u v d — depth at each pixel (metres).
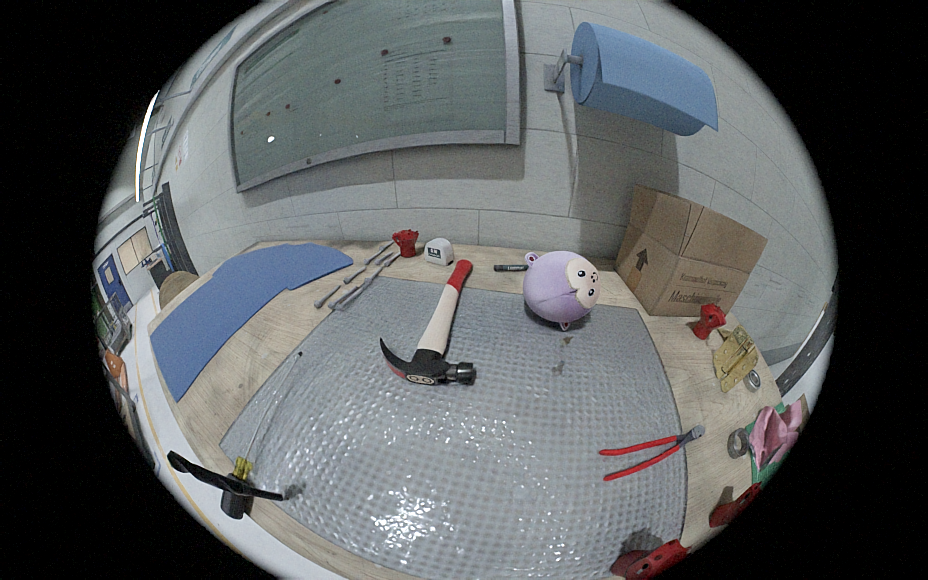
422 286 0.465
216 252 1.058
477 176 0.537
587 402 0.227
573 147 0.436
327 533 0.071
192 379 0.174
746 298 0.482
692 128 0.191
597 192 0.490
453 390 0.256
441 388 0.258
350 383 0.255
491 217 0.601
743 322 0.548
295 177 0.612
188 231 1.048
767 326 0.483
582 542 0.068
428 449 0.186
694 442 0.126
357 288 0.459
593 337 0.326
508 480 0.153
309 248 0.685
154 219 1.428
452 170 0.539
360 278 0.497
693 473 0.087
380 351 0.309
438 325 0.320
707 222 0.216
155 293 1.762
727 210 0.360
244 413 0.173
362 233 0.714
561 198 0.526
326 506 0.104
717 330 0.291
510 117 0.396
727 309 0.305
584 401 0.229
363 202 0.641
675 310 0.340
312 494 0.112
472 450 0.186
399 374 0.257
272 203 0.698
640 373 0.251
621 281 0.480
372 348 0.314
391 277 0.499
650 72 0.129
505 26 0.222
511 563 0.060
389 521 0.105
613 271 0.525
